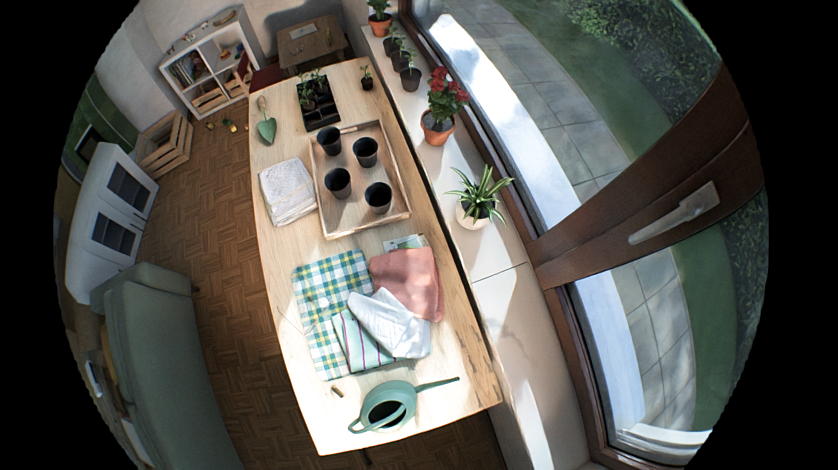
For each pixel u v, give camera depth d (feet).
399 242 2.903
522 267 2.549
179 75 4.917
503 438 3.659
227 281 5.192
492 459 4.204
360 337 2.585
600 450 1.642
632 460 1.195
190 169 6.043
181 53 4.306
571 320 2.028
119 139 4.521
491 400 2.435
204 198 5.776
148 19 3.044
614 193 1.300
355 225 2.944
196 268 5.249
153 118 5.445
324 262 2.830
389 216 2.979
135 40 2.920
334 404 2.405
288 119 3.413
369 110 3.446
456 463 4.196
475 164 2.875
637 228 1.123
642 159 1.028
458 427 4.443
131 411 1.969
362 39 4.884
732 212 0.564
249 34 5.359
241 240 5.471
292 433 4.306
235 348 4.777
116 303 2.602
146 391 2.326
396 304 2.623
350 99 3.510
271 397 4.517
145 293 3.189
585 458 1.916
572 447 1.978
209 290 5.115
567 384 2.200
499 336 2.357
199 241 5.443
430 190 3.670
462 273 3.387
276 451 4.142
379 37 3.563
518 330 2.372
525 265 2.555
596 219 1.514
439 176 2.822
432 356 2.575
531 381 2.224
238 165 6.044
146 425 2.045
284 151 3.252
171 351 3.356
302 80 3.313
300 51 5.179
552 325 2.381
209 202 5.743
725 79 0.315
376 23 3.258
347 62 3.766
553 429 2.061
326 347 2.572
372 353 2.535
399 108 3.097
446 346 2.606
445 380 2.135
